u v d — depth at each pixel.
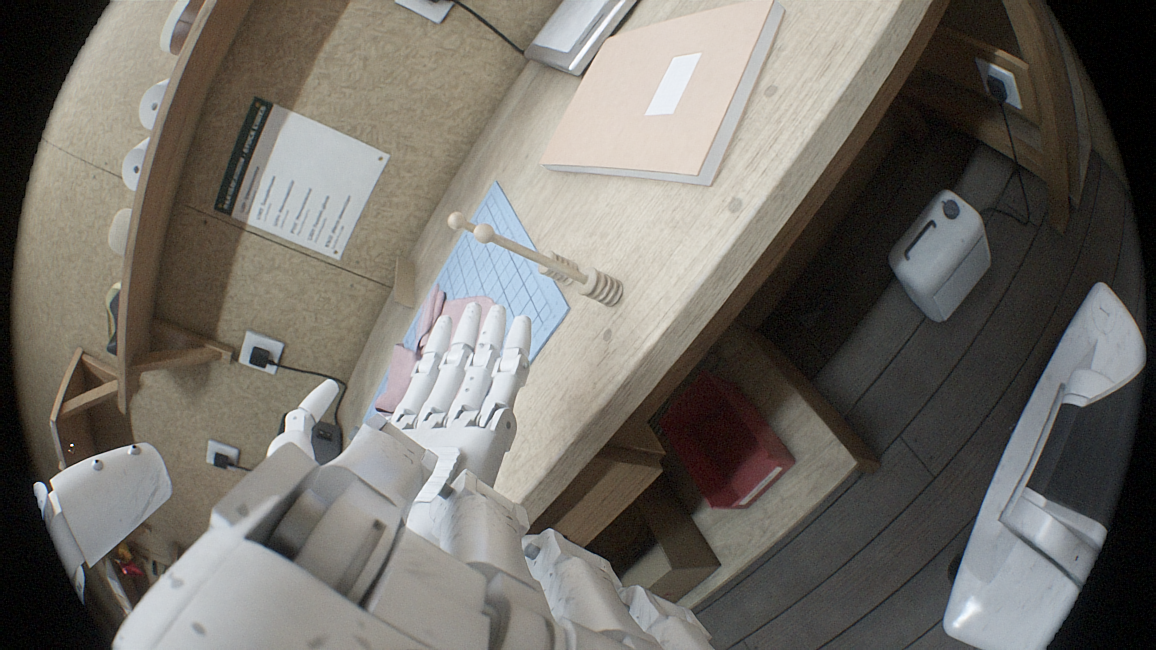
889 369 0.952
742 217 0.271
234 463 0.943
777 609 0.950
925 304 0.804
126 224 0.489
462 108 0.722
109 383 0.658
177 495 0.939
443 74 0.678
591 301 0.361
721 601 1.075
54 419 0.443
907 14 0.211
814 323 1.152
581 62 0.496
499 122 0.695
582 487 0.402
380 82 0.649
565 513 0.419
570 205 0.434
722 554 0.895
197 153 0.582
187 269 0.679
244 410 0.888
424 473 0.075
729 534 0.902
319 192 0.711
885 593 0.766
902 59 0.271
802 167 0.258
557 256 0.381
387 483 0.056
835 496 0.957
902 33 0.219
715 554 0.908
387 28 0.602
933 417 0.830
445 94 0.698
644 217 0.344
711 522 0.946
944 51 0.548
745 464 0.931
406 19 0.604
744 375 1.011
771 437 0.863
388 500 0.051
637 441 0.438
